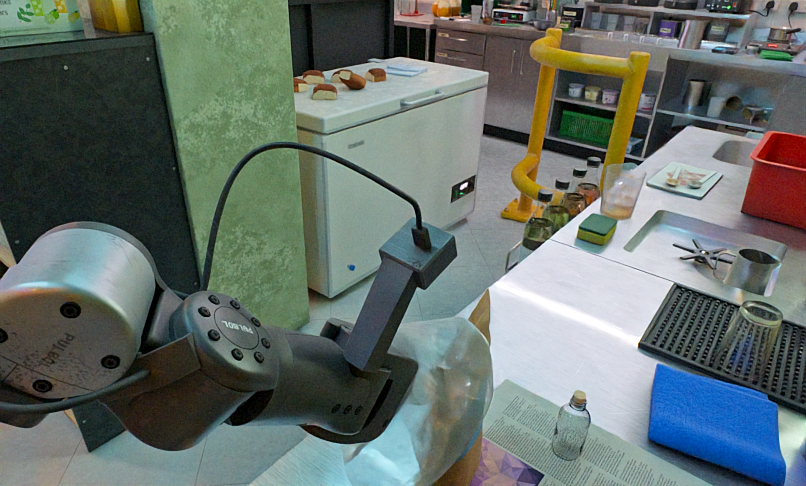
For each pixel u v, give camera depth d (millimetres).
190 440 297
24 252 1348
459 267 2740
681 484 669
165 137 1539
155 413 280
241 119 1696
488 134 4688
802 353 886
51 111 1290
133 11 1397
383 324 382
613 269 1120
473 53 4791
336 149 2093
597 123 4111
